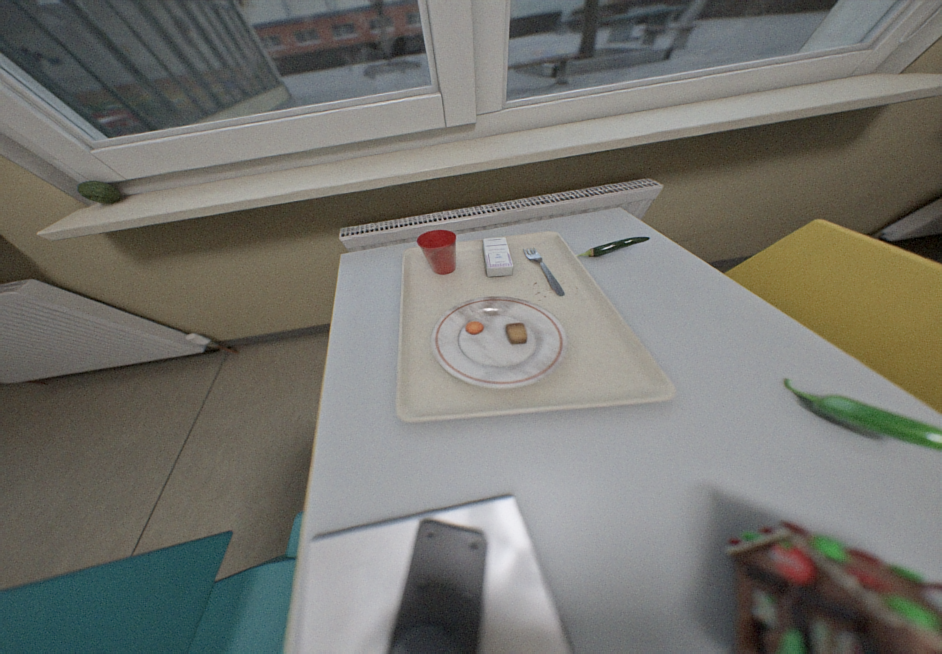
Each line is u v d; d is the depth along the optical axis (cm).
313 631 21.6
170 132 56.6
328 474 30.5
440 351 38.2
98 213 59.4
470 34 48.3
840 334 38.5
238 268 88.1
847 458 26.1
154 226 70.1
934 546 21.6
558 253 53.0
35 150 55.9
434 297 48.7
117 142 56.9
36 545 85.6
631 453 28.5
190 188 64.4
